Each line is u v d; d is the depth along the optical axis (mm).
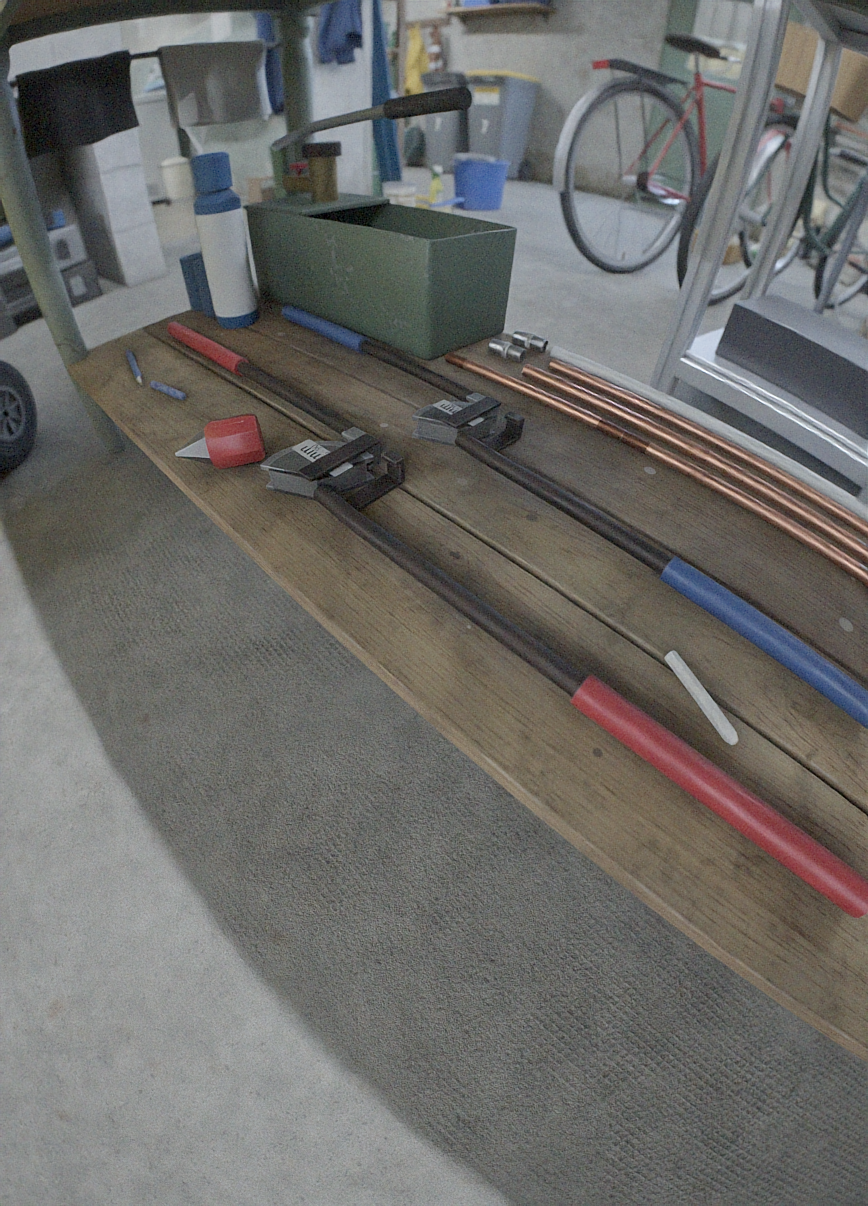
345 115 448
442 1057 294
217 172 483
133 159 1096
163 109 2373
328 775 437
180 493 680
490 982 332
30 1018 267
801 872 215
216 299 617
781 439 874
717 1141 233
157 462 455
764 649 316
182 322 678
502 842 405
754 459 468
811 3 300
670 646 327
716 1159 222
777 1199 180
